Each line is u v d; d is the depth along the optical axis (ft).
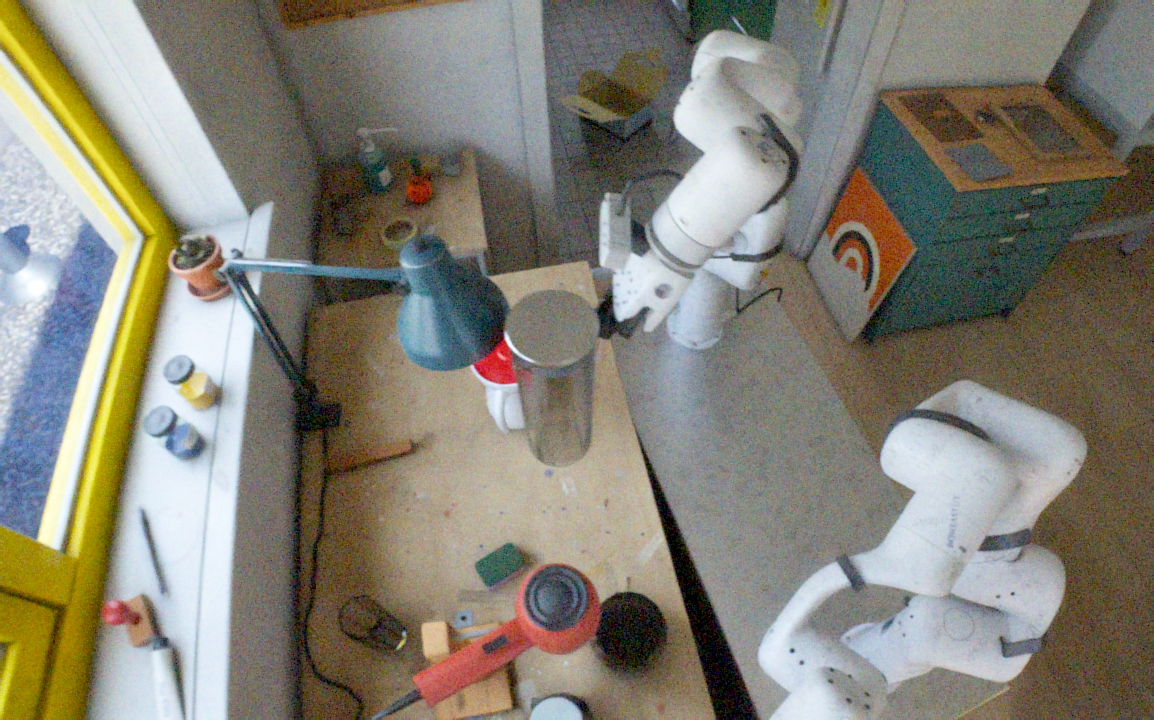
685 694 3.057
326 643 3.166
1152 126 6.099
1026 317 7.664
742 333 4.555
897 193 6.221
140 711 2.118
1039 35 5.809
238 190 3.529
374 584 3.358
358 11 4.355
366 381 4.108
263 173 3.988
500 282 4.596
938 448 2.013
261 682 2.721
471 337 2.370
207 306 3.263
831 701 1.668
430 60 4.890
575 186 8.923
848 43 5.878
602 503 3.649
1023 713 5.044
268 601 3.008
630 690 3.070
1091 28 6.300
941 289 6.671
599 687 3.078
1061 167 5.455
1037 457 2.032
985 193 5.425
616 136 9.567
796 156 1.932
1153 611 5.508
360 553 3.455
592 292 4.545
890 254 6.420
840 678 1.774
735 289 4.791
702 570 3.590
